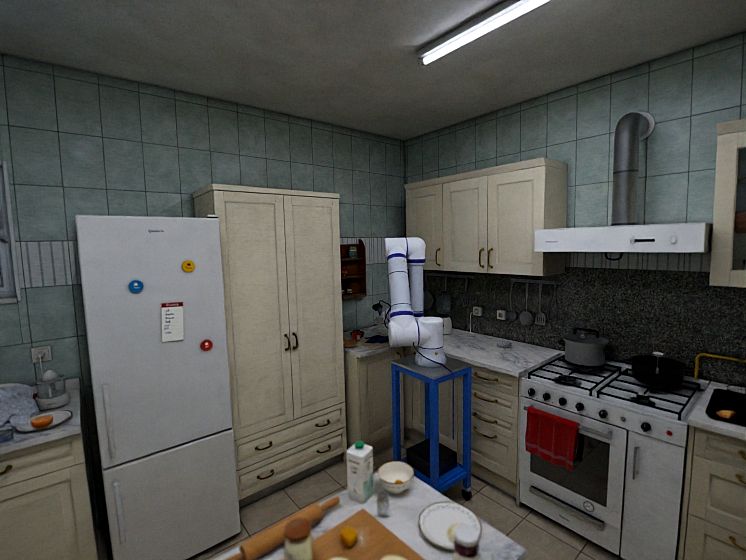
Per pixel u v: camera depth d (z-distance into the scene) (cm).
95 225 156.4
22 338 190.1
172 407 180.2
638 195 214.3
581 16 162.3
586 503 192.8
